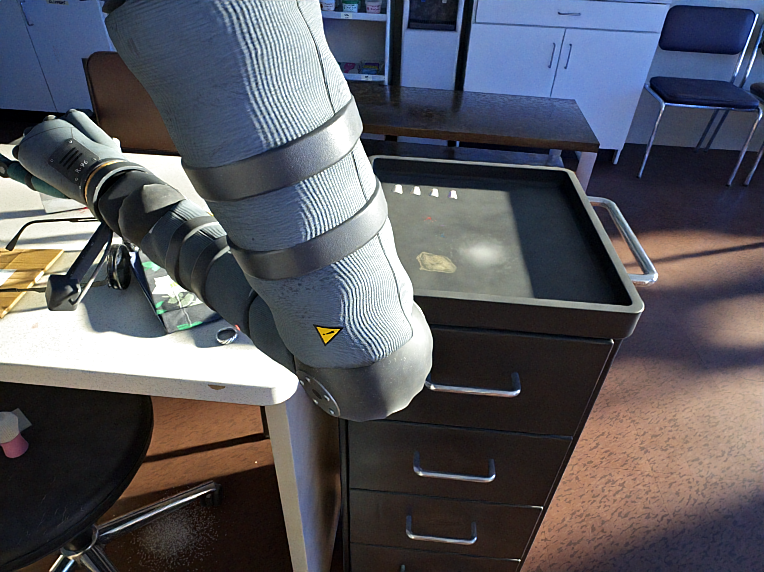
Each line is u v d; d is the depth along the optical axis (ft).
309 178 0.632
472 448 2.127
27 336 1.607
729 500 3.944
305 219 0.651
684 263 6.742
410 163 2.583
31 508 2.200
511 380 1.858
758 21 8.962
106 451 2.449
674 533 3.711
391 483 2.342
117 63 4.004
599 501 3.896
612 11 7.959
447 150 8.312
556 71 8.552
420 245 2.060
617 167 9.370
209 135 0.584
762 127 10.047
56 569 2.998
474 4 8.106
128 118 4.189
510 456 2.138
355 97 7.416
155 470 3.968
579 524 3.740
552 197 2.471
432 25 8.372
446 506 2.421
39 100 9.579
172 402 4.521
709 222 7.725
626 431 4.449
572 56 8.389
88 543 3.094
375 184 0.746
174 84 0.559
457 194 2.458
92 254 1.451
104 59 4.005
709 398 4.802
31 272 1.850
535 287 1.852
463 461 2.189
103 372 1.499
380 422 2.076
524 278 1.896
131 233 1.342
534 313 1.650
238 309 1.075
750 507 3.903
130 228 1.337
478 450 2.132
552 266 1.970
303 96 0.594
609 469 4.130
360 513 2.531
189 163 0.635
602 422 4.520
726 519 3.815
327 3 8.566
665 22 8.733
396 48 9.752
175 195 1.382
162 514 3.387
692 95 8.162
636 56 8.305
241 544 3.529
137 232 1.336
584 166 6.404
